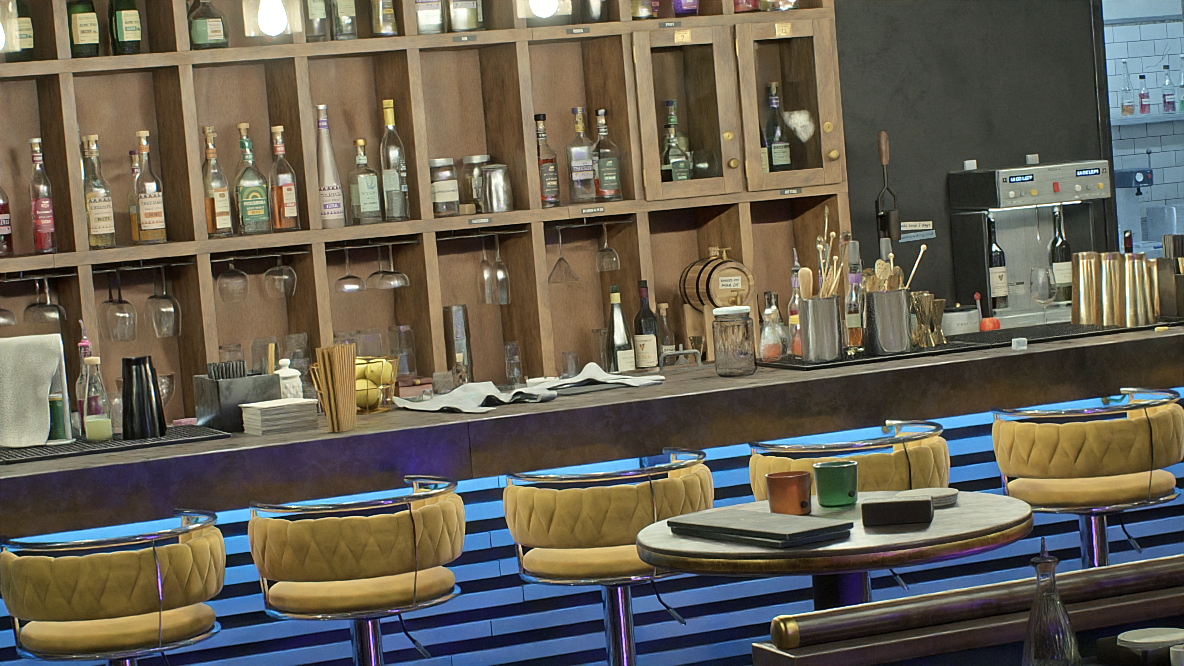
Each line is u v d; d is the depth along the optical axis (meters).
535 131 8.790
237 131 8.434
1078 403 6.624
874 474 5.770
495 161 8.670
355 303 8.591
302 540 5.380
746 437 6.111
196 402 6.202
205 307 8.075
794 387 6.150
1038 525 6.617
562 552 5.688
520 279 8.574
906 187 9.336
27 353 5.983
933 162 9.371
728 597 6.302
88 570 5.181
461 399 6.191
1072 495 6.036
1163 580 3.843
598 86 8.741
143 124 8.327
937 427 5.907
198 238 8.061
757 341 8.733
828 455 6.404
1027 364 6.367
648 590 6.249
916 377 6.262
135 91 8.314
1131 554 6.694
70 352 8.158
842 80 9.233
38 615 5.232
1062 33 9.538
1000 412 6.122
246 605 5.887
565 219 8.838
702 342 8.455
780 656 3.626
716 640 6.315
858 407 6.210
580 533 5.579
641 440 6.018
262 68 8.456
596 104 8.771
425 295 8.351
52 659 5.240
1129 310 6.704
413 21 8.279
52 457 5.783
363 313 8.602
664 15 8.939
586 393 6.260
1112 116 13.831
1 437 5.980
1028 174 9.115
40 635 5.276
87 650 5.230
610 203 8.529
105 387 8.312
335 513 5.971
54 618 5.216
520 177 8.483
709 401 6.075
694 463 5.666
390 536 5.378
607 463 6.181
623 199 8.650
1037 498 6.081
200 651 5.872
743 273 8.578
